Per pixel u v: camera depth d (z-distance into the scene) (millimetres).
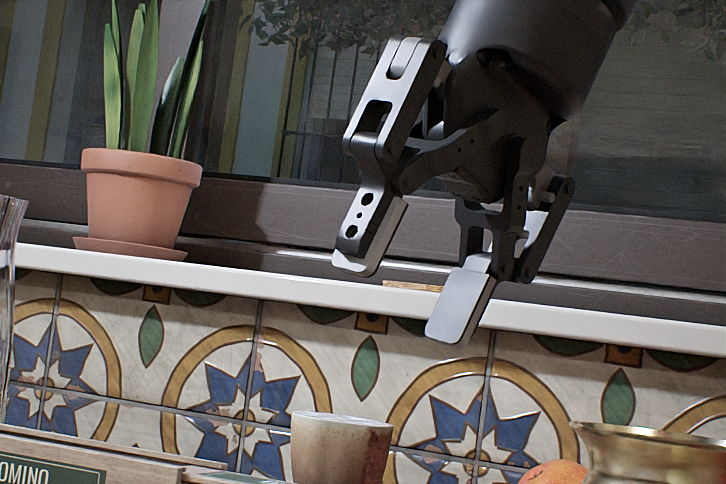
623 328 1032
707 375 1039
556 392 1084
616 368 1067
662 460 698
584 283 1227
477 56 667
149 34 1274
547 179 728
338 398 1160
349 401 1155
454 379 1120
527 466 1088
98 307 1266
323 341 1171
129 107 1302
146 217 1270
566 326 1050
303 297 1143
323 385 1166
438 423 1121
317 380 1169
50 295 1289
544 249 724
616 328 1034
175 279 1195
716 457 692
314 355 1173
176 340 1229
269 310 1194
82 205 1490
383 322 1150
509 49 663
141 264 1210
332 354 1166
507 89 683
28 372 1291
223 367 1207
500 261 700
